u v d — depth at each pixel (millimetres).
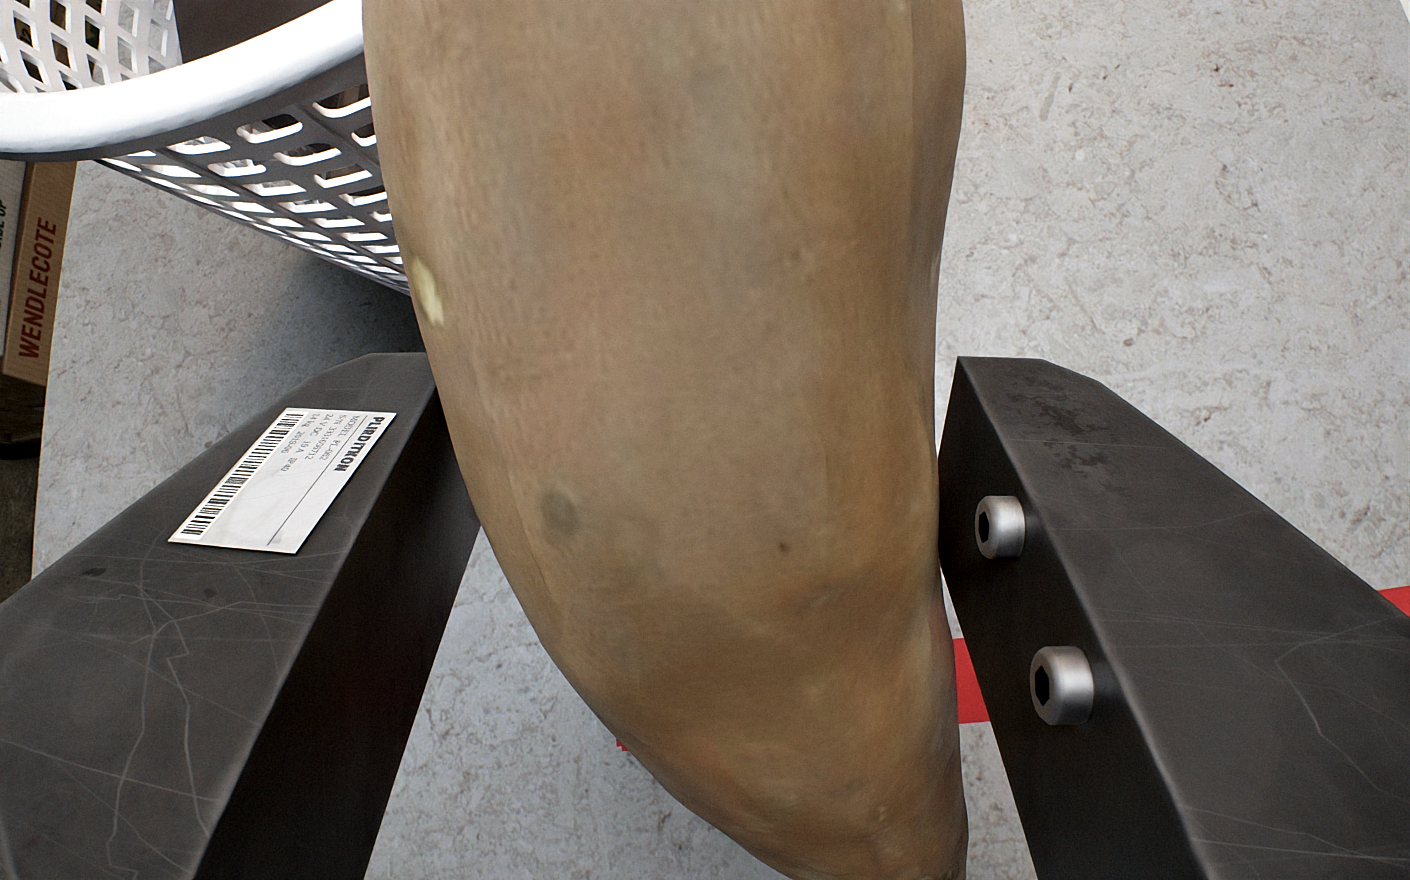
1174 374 384
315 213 238
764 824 100
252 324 453
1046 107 419
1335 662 58
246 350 450
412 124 66
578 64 57
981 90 426
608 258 63
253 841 51
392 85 66
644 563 72
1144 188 404
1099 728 60
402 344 438
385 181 73
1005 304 401
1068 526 71
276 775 55
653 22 55
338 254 292
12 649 58
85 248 481
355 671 69
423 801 388
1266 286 386
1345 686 56
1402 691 55
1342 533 359
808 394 66
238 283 460
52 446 456
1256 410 375
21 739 51
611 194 61
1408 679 56
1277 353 379
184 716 54
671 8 55
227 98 151
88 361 464
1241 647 60
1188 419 379
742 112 57
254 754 52
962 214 413
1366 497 360
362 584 71
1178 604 63
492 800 384
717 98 57
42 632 60
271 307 453
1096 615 62
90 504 444
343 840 65
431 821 385
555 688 391
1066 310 397
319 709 62
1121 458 80
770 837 104
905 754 96
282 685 56
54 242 970
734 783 93
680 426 67
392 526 78
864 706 89
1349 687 56
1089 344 392
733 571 73
